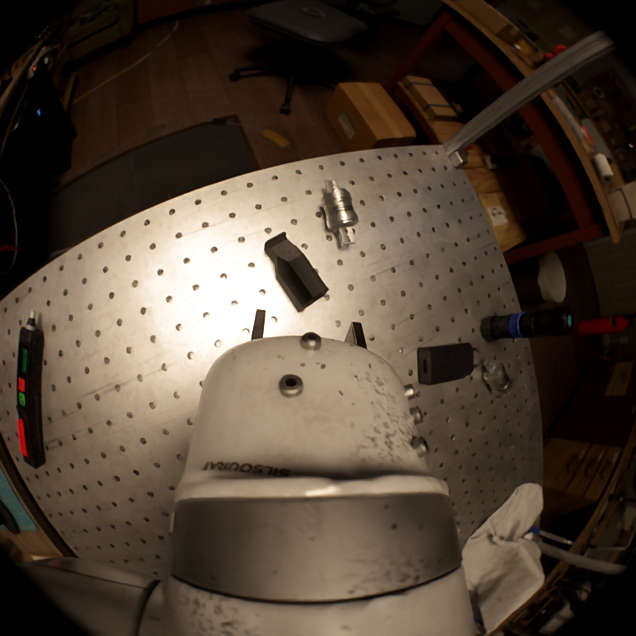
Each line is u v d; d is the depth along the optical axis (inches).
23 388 5.50
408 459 2.58
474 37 21.40
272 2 27.87
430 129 40.64
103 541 6.16
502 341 12.78
